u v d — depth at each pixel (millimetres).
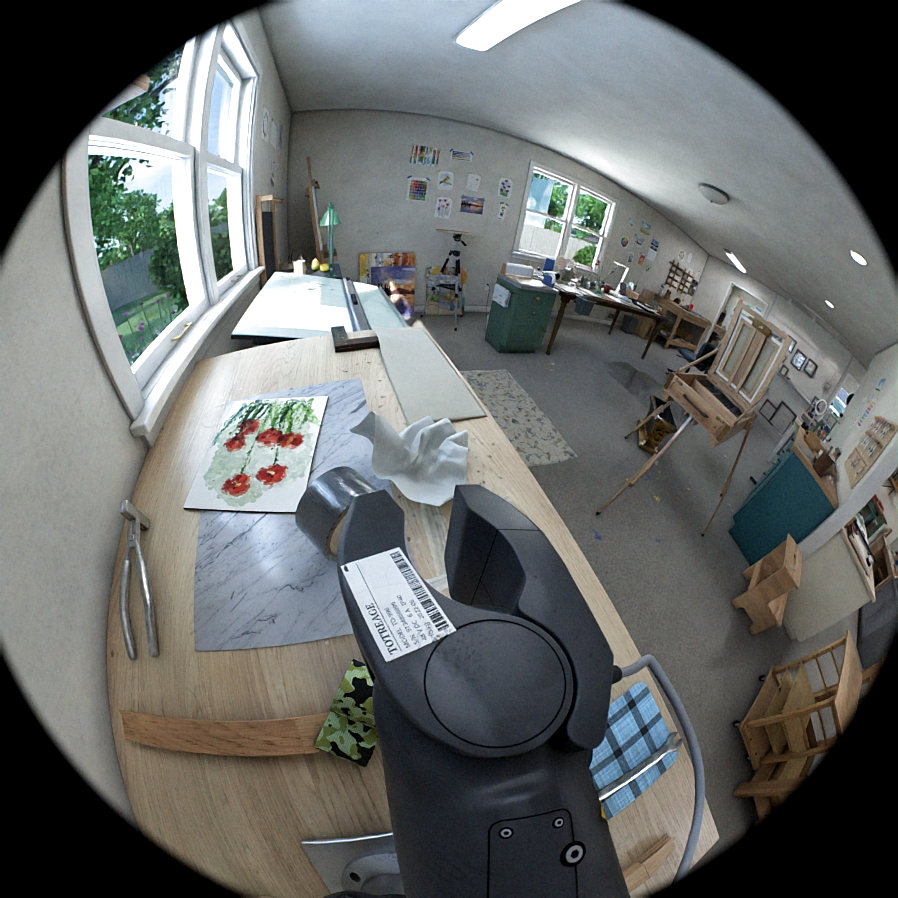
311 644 242
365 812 121
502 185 2379
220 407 471
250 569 282
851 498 503
